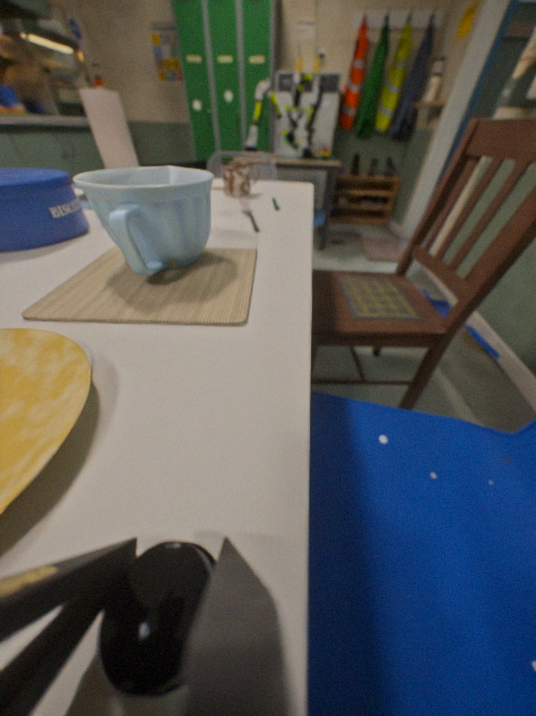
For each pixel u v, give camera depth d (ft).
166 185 0.826
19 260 1.171
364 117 8.415
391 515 1.213
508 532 1.153
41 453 0.439
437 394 3.627
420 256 2.857
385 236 9.131
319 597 0.979
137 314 0.837
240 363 0.694
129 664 0.257
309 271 1.159
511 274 4.109
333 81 7.223
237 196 2.344
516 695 0.824
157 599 0.292
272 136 8.625
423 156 7.782
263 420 0.560
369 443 1.450
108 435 0.523
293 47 7.986
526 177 4.019
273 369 0.679
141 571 0.310
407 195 8.702
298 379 0.654
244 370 0.674
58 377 0.594
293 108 6.322
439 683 0.836
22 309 0.866
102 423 0.544
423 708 0.793
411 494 1.281
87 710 0.278
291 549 0.389
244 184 2.302
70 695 0.285
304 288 1.033
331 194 6.811
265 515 0.422
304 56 8.083
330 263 7.135
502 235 1.951
